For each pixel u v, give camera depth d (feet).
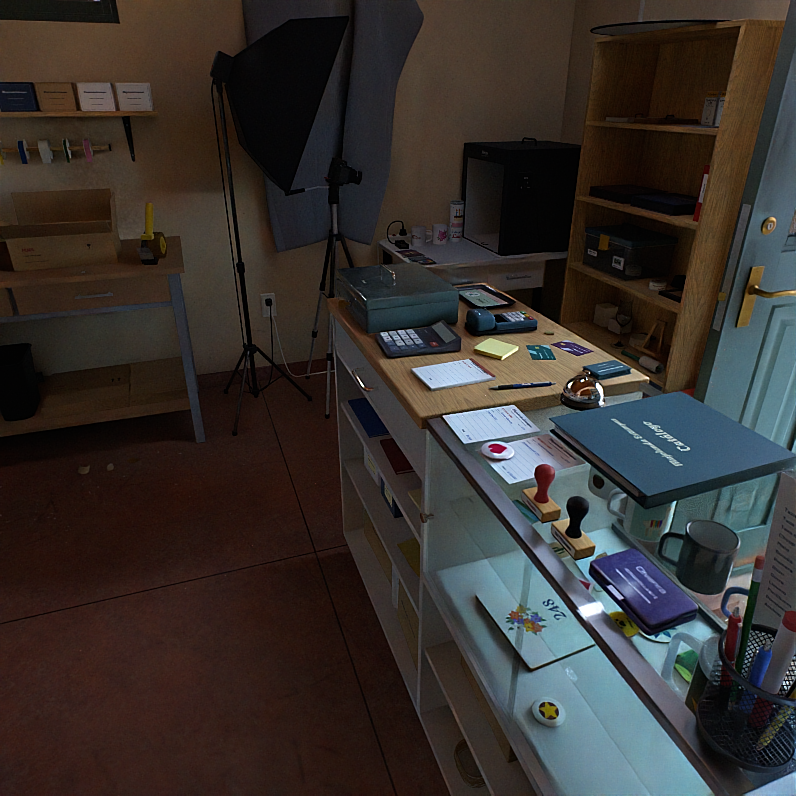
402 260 9.888
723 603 3.021
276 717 5.291
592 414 3.556
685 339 7.948
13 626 6.192
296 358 11.550
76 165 9.045
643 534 3.656
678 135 8.729
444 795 4.705
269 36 7.793
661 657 3.655
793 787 1.751
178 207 9.749
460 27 10.002
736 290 5.032
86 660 5.821
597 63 8.604
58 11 8.380
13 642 6.012
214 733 5.159
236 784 4.779
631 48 8.676
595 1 9.982
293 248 10.357
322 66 7.839
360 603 6.473
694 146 8.492
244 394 10.951
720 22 6.581
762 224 4.814
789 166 4.652
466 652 3.667
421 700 4.901
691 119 8.018
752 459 3.120
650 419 3.502
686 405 3.659
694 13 8.198
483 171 10.997
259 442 9.449
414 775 4.842
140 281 8.131
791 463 3.163
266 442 9.450
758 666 1.632
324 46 7.767
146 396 9.140
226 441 9.476
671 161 8.924
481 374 4.198
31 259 7.943
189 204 9.784
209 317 10.668
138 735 5.143
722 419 3.502
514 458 3.272
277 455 9.111
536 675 3.542
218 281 10.455
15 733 5.158
